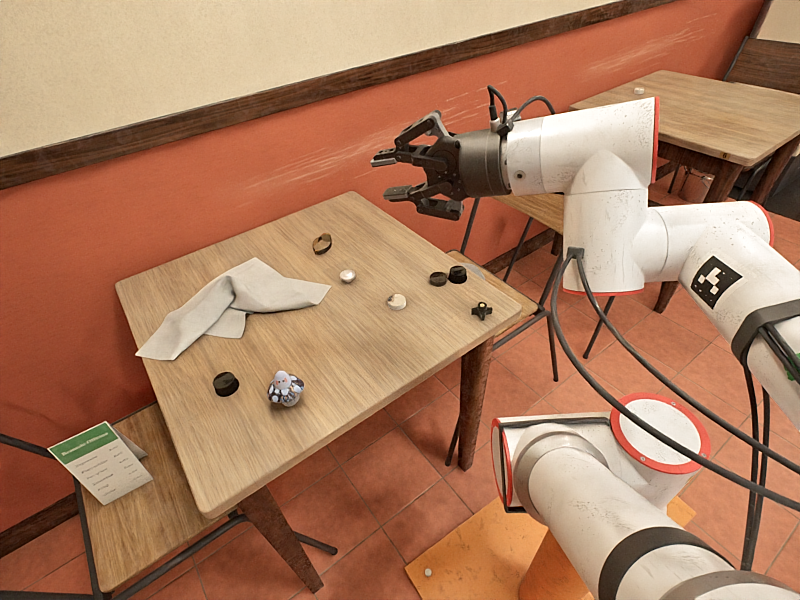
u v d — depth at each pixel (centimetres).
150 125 93.3
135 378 125.8
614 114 39.7
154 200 103.2
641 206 41.1
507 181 46.6
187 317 89.5
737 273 36.9
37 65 78.9
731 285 36.9
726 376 163.7
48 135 85.1
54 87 81.9
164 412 76.1
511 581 117.4
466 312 90.3
